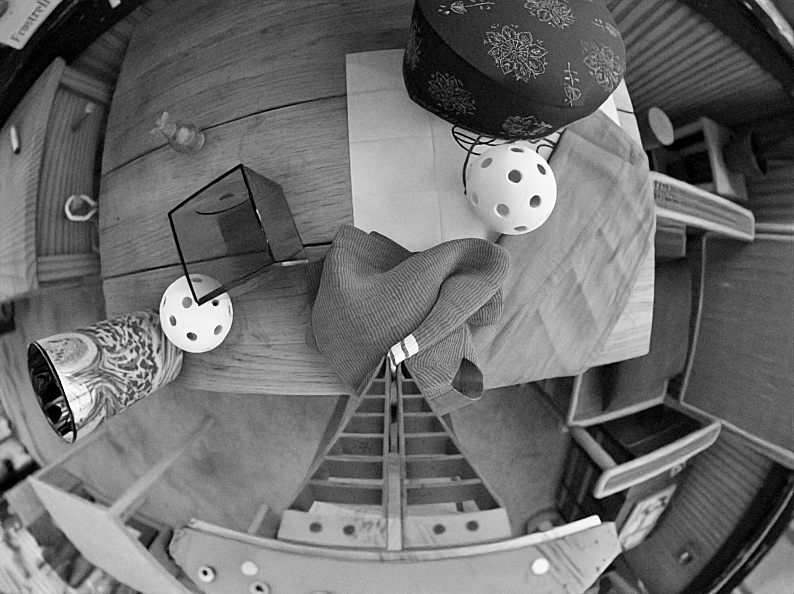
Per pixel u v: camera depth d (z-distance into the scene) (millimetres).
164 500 1238
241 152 248
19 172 153
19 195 157
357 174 249
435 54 166
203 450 1142
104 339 173
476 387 263
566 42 133
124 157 248
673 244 574
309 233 258
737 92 280
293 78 236
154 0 188
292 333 271
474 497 106
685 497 679
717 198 326
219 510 1208
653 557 706
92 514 403
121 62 281
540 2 127
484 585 58
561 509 1033
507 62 144
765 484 271
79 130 245
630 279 253
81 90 211
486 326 262
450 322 186
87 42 172
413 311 196
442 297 199
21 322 1132
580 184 241
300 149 248
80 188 278
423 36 161
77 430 120
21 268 171
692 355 551
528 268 254
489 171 188
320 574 63
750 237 335
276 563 64
